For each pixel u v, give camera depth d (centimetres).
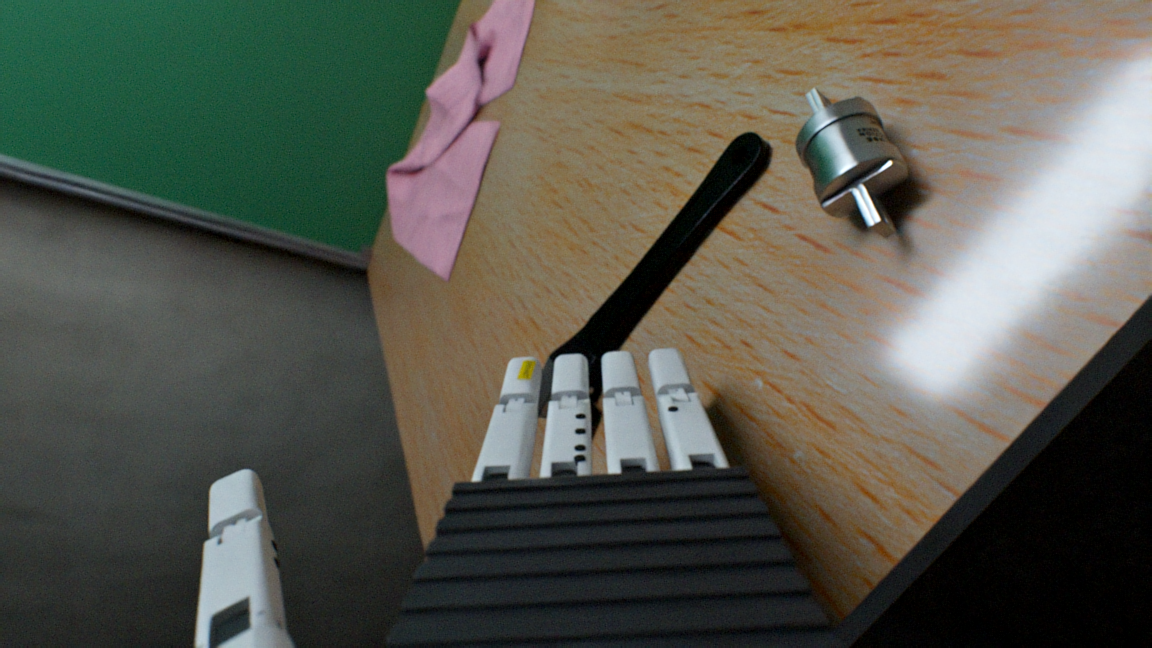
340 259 85.5
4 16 58.0
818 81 22.1
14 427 84.4
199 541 110.5
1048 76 15.5
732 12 27.4
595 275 32.5
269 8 67.0
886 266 18.1
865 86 20.3
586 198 35.4
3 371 79.7
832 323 19.3
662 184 29.1
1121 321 13.1
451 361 48.8
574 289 34.2
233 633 10.8
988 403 15.0
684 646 8.0
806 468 18.9
